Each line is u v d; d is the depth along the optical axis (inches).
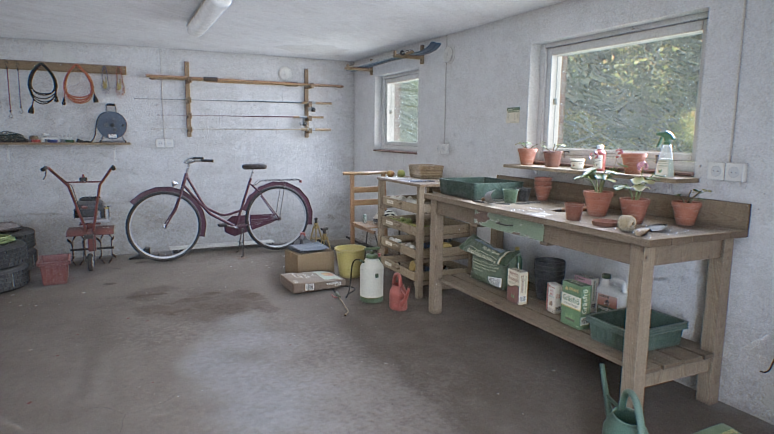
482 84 173.38
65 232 222.04
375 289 168.35
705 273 110.15
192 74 234.31
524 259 159.53
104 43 217.31
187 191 220.32
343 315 157.23
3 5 152.34
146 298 171.11
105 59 220.03
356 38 199.40
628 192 124.69
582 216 116.58
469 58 178.96
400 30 182.94
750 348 102.94
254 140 248.83
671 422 100.44
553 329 117.57
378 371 120.56
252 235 233.90
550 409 104.71
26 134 212.17
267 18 165.92
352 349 132.64
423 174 188.22
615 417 84.21
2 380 114.27
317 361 125.47
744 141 102.01
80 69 215.37
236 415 101.22
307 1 143.79
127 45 221.79
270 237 257.76
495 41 166.44
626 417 88.72
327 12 156.71
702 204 109.01
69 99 216.63
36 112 212.60
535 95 155.36
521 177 157.79
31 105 208.24
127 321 150.34
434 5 146.71
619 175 119.49
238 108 244.08
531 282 154.77
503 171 166.15
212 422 98.70
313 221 265.63
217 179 244.26
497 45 165.67
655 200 118.52
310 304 166.94
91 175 223.29
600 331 109.88
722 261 103.02
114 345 133.49
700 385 108.24
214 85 238.60
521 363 125.60
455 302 170.50
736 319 105.02
